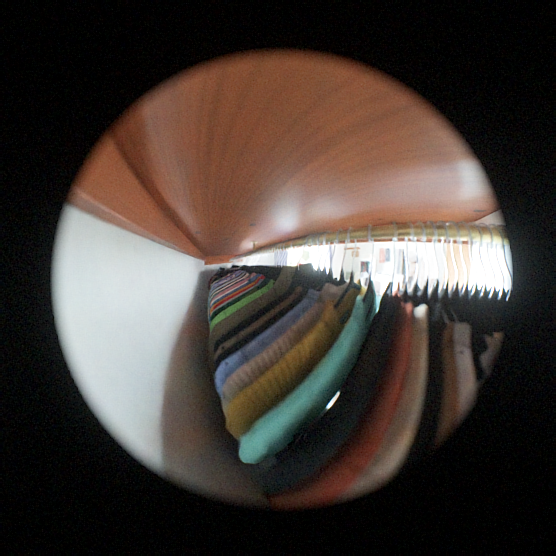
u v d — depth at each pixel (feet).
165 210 0.302
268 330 0.402
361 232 0.427
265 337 0.388
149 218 0.201
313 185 0.339
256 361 0.273
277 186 0.353
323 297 0.451
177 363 0.323
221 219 0.616
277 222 0.818
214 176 0.234
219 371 0.283
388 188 0.233
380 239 0.664
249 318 0.499
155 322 0.274
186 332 0.610
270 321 0.457
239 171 0.241
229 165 0.205
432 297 0.194
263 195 0.415
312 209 0.574
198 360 0.625
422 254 4.013
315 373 0.197
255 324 0.467
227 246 1.762
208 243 1.272
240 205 0.481
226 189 0.324
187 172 0.171
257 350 0.364
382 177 0.194
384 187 0.238
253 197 0.423
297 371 0.278
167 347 0.301
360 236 0.442
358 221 0.676
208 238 1.026
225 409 0.196
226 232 0.937
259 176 0.283
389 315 0.225
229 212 0.539
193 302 1.070
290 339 0.339
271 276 1.086
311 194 0.410
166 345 0.299
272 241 1.707
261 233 1.144
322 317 0.359
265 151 0.176
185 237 0.762
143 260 0.242
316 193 0.398
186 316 0.715
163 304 0.383
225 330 0.541
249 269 1.876
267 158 0.203
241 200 0.433
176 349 0.375
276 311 0.529
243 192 0.370
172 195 0.236
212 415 0.311
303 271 0.973
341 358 0.222
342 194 0.374
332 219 0.715
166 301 0.424
